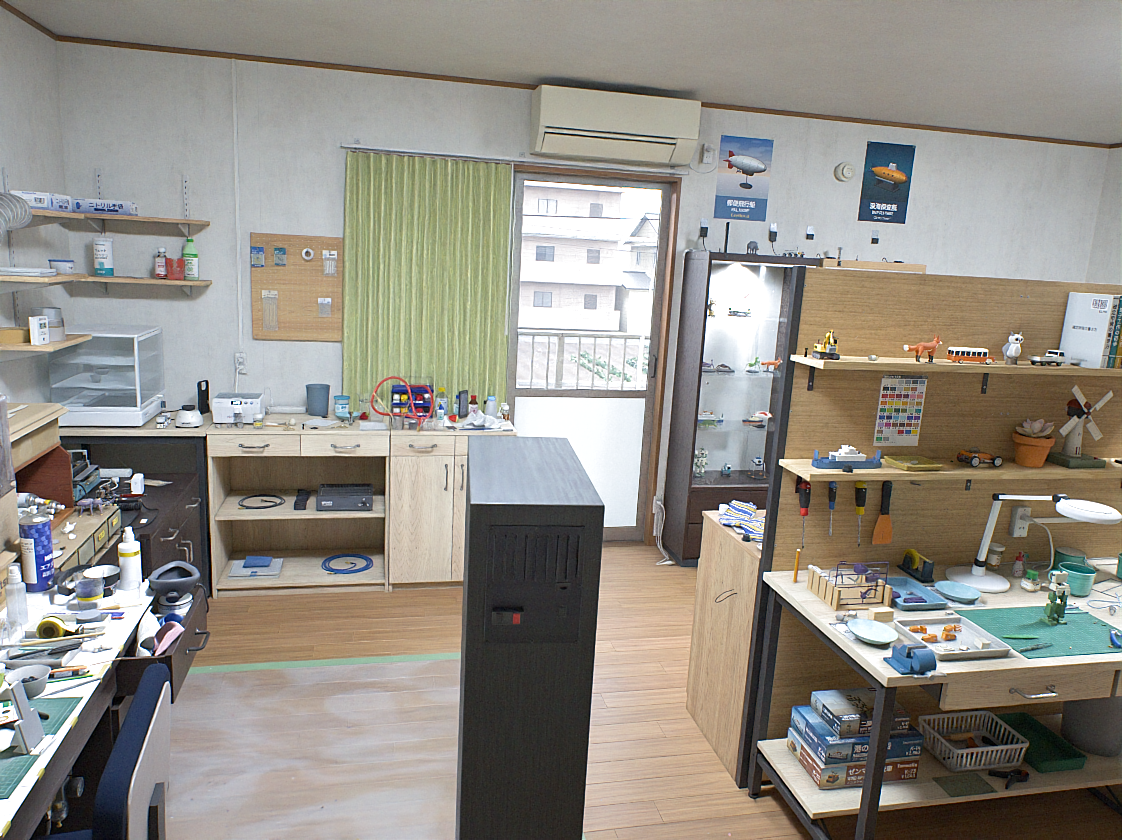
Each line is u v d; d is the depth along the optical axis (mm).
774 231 4317
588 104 3744
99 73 3503
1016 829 2378
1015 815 2440
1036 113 3921
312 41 3300
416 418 3681
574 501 1236
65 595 1932
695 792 2464
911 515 2420
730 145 4181
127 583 2030
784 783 2285
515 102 3905
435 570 3769
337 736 2644
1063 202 4687
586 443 4457
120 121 3558
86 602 1961
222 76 3608
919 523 2433
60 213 2896
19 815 1260
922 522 2434
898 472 2181
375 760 2532
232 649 3163
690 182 4178
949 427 2384
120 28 3263
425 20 2903
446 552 3763
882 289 2241
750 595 2426
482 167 3871
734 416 4491
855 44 2903
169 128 3606
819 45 2942
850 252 4458
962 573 2364
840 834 2316
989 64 3072
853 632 1929
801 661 2444
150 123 3585
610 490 4547
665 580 4084
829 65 3222
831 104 3979
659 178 4129
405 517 3684
